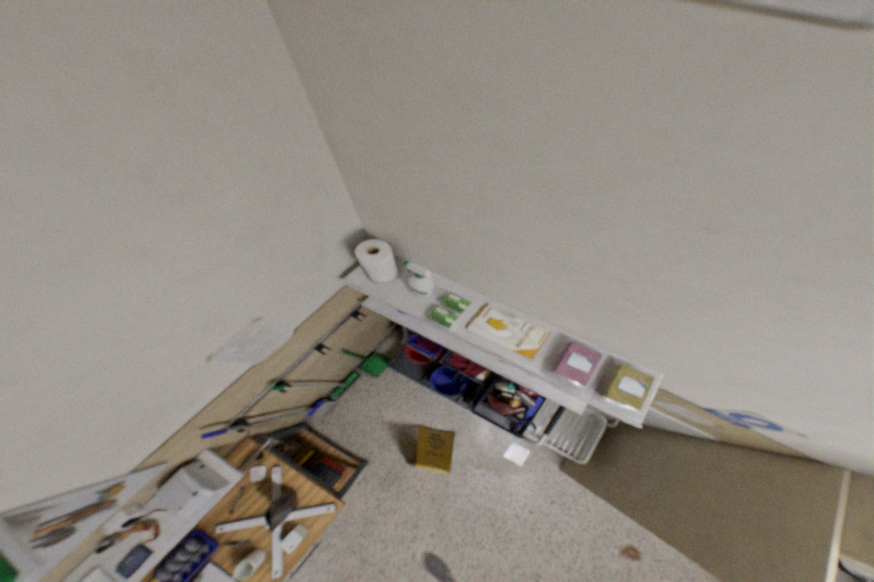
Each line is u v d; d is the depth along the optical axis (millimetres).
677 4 248
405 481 2150
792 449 995
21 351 486
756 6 230
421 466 1705
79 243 450
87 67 345
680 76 288
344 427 2318
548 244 630
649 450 1620
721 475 1216
